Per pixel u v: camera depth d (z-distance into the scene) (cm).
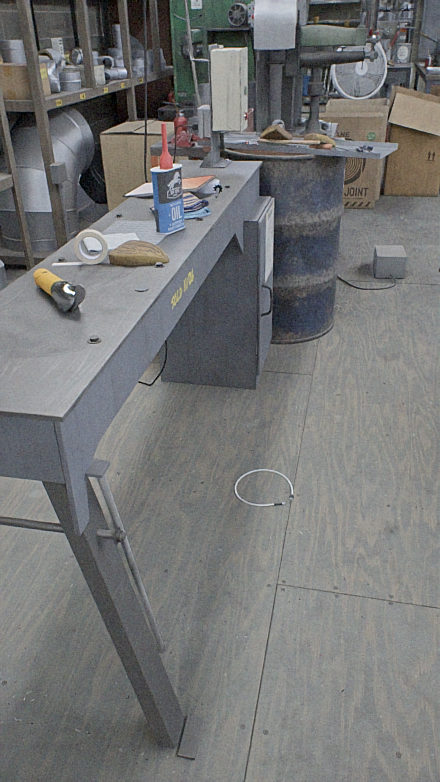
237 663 154.5
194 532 194.1
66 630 164.0
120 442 236.9
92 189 478.0
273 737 138.7
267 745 137.2
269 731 139.8
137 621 123.9
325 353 296.7
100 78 430.8
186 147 331.4
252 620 165.3
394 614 166.2
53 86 380.5
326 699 146.0
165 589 174.9
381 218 494.3
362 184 510.3
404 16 699.3
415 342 304.6
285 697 146.6
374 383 271.2
